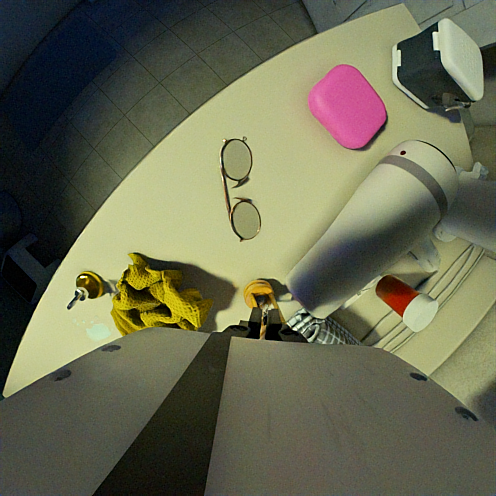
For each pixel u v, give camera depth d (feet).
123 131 2.681
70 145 2.569
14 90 1.846
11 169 2.405
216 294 0.756
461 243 0.900
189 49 2.345
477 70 0.292
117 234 0.624
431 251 0.680
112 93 2.411
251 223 0.679
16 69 1.670
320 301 0.583
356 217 0.542
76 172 2.753
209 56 2.440
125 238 0.634
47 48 1.726
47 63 1.856
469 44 0.257
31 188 2.643
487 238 0.524
